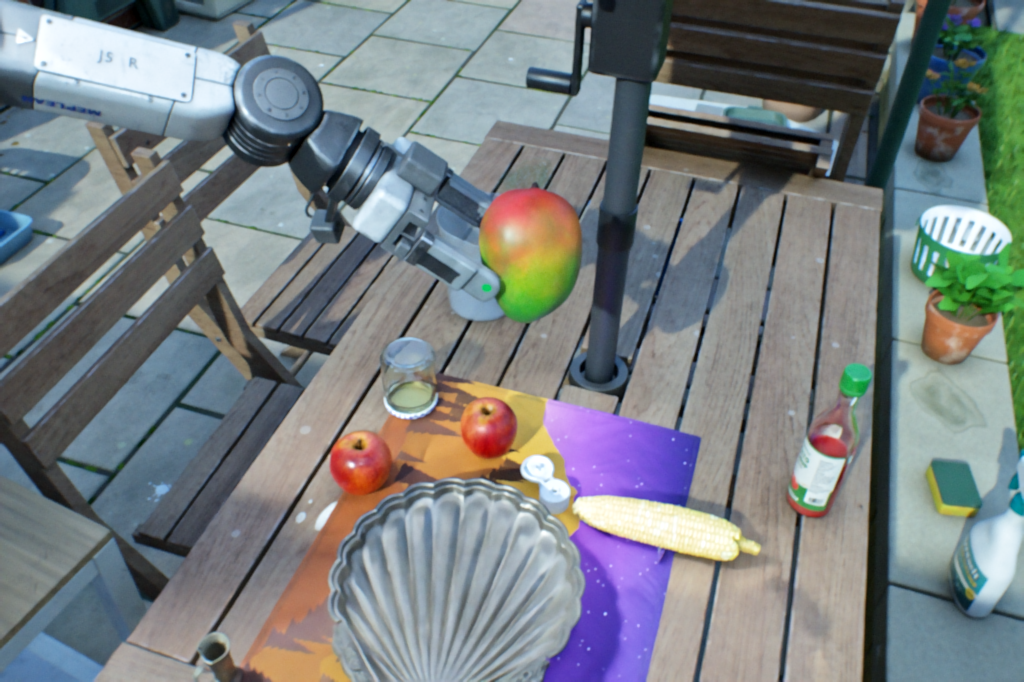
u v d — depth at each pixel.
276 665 0.864
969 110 2.369
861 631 0.905
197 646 0.819
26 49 0.633
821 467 0.953
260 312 1.670
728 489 1.040
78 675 1.448
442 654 0.855
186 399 2.124
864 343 1.234
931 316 1.748
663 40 0.861
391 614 0.880
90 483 1.928
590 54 0.880
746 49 1.540
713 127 1.612
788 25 1.475
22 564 1.047
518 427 1.102
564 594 0.884
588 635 0.895
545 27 3.786
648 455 1.073
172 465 1.971
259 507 1.005
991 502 1.537
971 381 1.760
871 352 1.220
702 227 1.435
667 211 1.467
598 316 1.100
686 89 3.380
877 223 1.454
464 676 0.841
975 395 1.731
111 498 1.900
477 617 0.887
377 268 1.778
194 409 2.103
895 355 1.812
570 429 1.102
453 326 1.242
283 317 1.661
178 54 0.682
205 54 0.693
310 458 1.059
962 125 2.289
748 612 0.919
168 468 1.965
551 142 1.626
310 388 1.146
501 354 1.201
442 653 0.856
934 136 2.339
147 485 1.928
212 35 3.654
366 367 1.177
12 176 2.833
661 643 0.891
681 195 1.504
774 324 1.260
